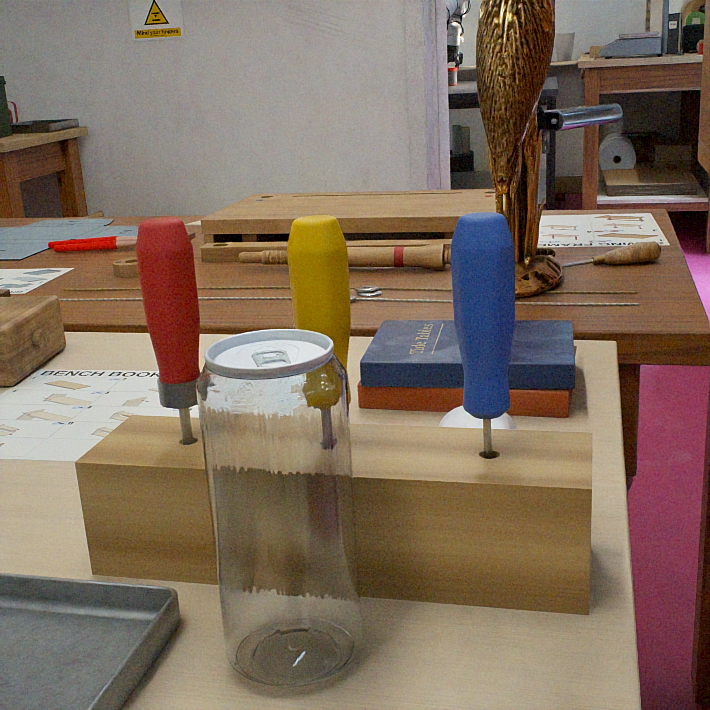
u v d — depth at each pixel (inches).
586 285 43.56
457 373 29.24
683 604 71.48
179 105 136.13
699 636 59.49
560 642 18.29
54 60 138.36
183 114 136.40
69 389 33.77
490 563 19.22
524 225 43.77
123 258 55.12
